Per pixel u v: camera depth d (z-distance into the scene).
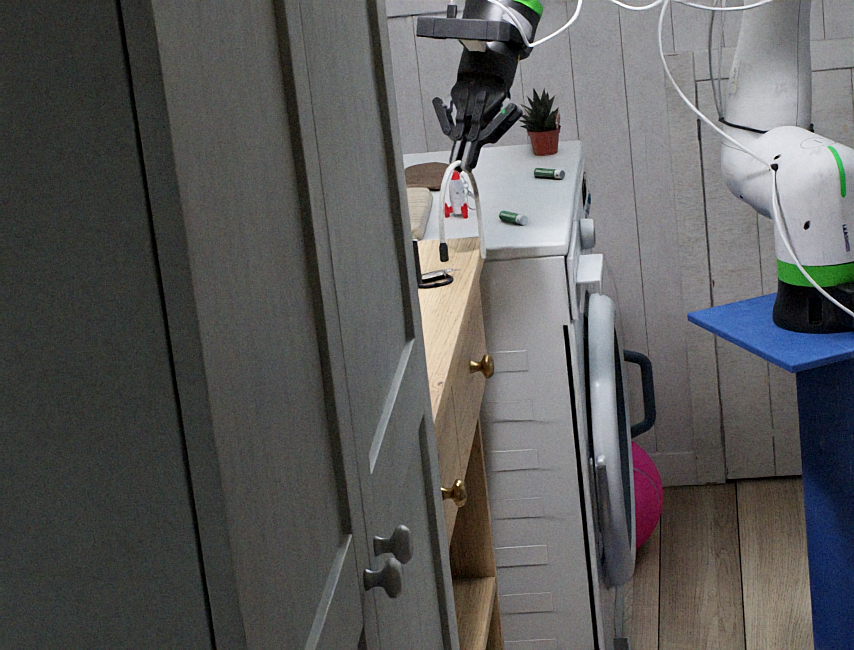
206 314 1.425
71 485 1.439
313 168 1.833
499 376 3.477
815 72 4.483
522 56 3.258
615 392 3.623
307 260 1.823
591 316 3.690
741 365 4.672
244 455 1.542
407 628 2.201
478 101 3.209
